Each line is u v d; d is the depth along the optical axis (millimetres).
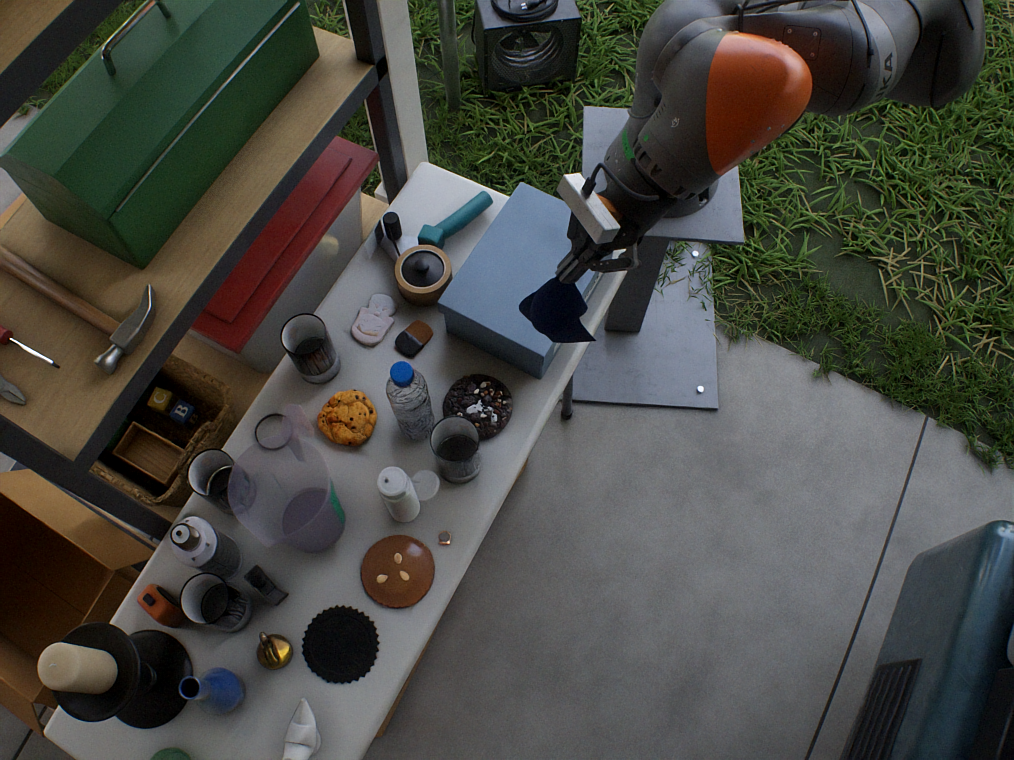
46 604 1780
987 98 2566
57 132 960
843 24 860
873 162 2465
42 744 1782
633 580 1963
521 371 1378
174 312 1069
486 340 1346
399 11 1676
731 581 1961
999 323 2243
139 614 1209
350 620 1210
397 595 1218
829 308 2265
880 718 1443
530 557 1986
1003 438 2089
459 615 1929
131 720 1134
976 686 1266
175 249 1109
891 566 1972
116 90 986
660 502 2042
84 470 1011
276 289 1326
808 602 1938
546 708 1842
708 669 1876
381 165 1505
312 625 1205
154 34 1027
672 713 1836
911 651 1473
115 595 1532
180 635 1197
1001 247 2343
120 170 977
